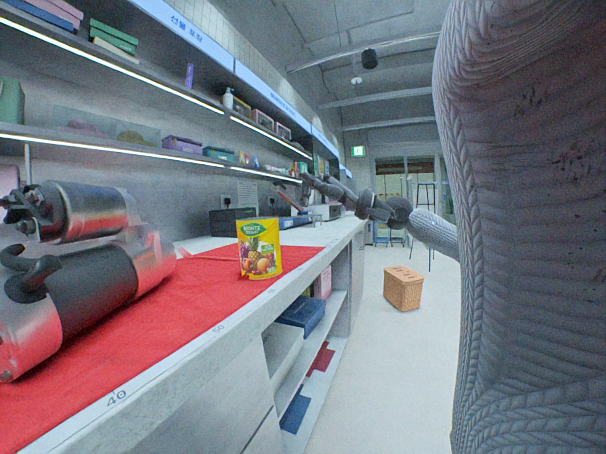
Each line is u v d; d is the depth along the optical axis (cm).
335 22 189.9
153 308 19.2
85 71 33.4
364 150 428.2
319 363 88.6
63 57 26.9
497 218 7.0
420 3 147.2
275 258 31.0
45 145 27.0
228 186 108.1
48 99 30.7
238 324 17.9
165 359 11.6
